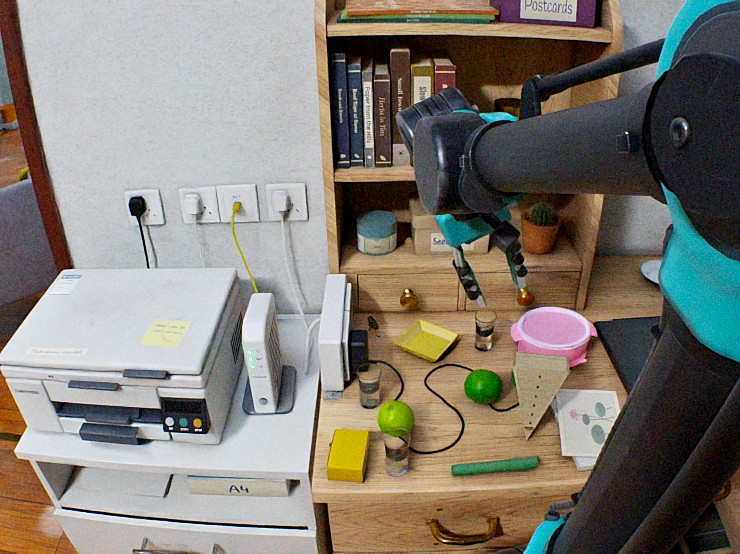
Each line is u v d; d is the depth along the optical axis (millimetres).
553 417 920
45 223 1316
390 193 1264
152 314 1114
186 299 1155
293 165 1252
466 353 1067
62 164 1252
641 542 181
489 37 1085
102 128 1209
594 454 834
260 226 1328
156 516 1175
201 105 1184
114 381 1007
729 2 156
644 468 275
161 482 1226
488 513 889
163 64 1138
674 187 172
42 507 1621
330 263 1119
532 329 1043
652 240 1321
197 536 1170
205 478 1190
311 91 1168
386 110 988
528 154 377
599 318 1137
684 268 211
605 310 1158
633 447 281
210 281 1208
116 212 1315
